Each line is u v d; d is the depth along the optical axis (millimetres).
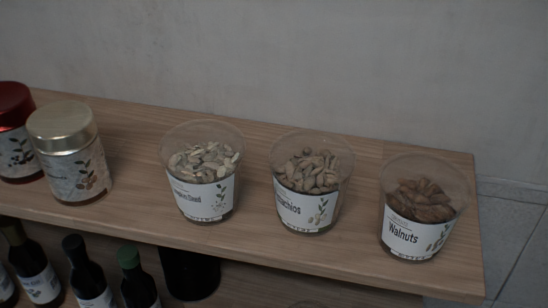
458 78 635
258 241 580
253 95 721
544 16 562
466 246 582
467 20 584
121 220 598
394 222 523
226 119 748
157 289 912
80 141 554
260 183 650
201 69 709
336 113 711
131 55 719
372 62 646
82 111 573
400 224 518
